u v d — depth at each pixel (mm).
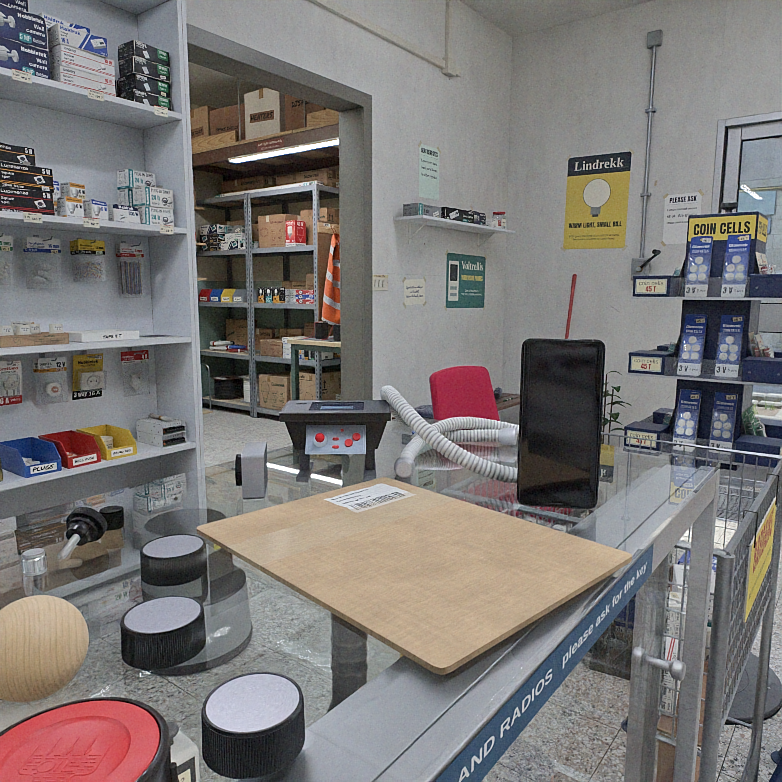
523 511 1035
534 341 573
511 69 4426
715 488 750
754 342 1720
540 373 576
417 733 301
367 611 392
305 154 5383
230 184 6067
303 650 2054
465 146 4050
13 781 204
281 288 5521
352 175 3329
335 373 5521
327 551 482
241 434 5148
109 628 2153
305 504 588
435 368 4010
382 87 3354
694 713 793
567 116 4228
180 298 2283
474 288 4300
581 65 4135
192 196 2220
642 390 4139
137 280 2339
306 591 417
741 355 1689
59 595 1975
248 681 295
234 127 5124
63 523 2164
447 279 4023
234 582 2049
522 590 420
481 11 3997
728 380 1620
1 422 2016
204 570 451
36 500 2124
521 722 345
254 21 2663
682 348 1743
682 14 3750
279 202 5830
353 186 3333
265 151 4800
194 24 2442
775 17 3479
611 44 4009
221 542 498
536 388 579
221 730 261
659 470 750
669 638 1025
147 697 1813
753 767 1464
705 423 1762
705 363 1744
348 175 3345
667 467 763
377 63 3305
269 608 2325
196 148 5336
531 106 4370
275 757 265
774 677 1889
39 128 2025
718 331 1716
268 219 5500
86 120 2140
